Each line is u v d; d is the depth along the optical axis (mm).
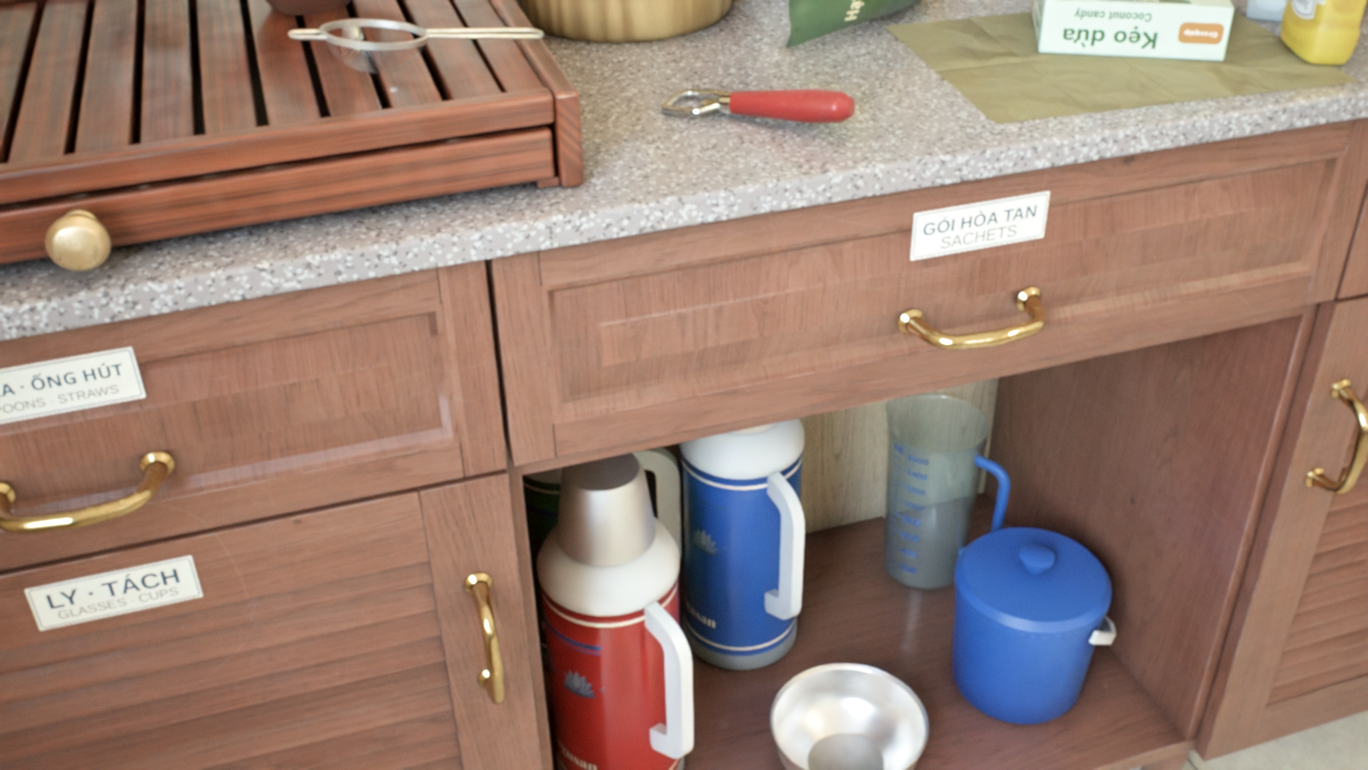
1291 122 976
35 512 848
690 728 1258
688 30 1095
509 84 857
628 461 1210
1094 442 1498
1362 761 1538
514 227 828
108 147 789
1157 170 979
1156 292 1050
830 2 1071
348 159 811
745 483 1379
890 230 935
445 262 825
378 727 1043
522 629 1022
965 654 1450
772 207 877
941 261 964
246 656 965
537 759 1102
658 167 890
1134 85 997
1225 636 1349
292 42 931
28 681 916
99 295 768
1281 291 1085
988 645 1407
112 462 844
